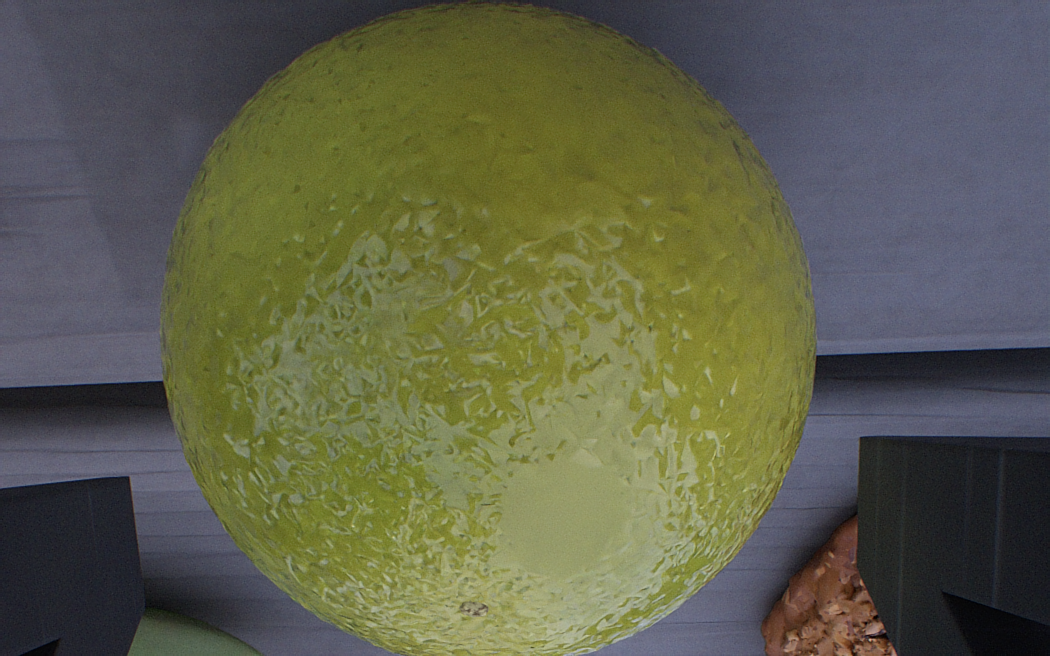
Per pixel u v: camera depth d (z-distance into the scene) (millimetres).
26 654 111
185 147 217
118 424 262
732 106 216
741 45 208
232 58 207
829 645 287
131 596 127
